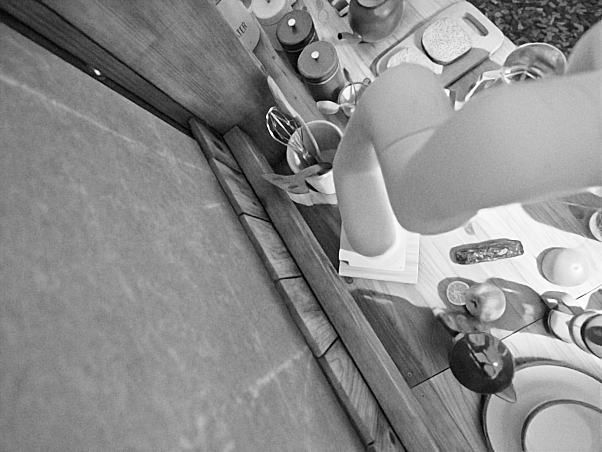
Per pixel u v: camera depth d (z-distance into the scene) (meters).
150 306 0.241
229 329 0.312
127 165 0.332
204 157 0.561
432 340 0.642
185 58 0.435
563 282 0.572
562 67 0.555
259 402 0.283
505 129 0.162
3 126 0.221
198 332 0.270
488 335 0.477
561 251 0.581
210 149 0.509
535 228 0.619
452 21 0.704
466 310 0.639
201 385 0.237
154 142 0.423
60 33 0.333
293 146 0.628
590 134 0.160
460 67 0.700
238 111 0.586
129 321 0.216
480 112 0.174
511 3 1.539
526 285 0.610
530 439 0.558
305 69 0.707
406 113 0.260
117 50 0.377
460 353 0.478
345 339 0.479
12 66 0.266
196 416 0.216
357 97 0.777
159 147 0.427
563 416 0.549
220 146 0.572
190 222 0.376
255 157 0.584
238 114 0.593
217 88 0.512
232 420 0.242
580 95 0.164
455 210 0.210
